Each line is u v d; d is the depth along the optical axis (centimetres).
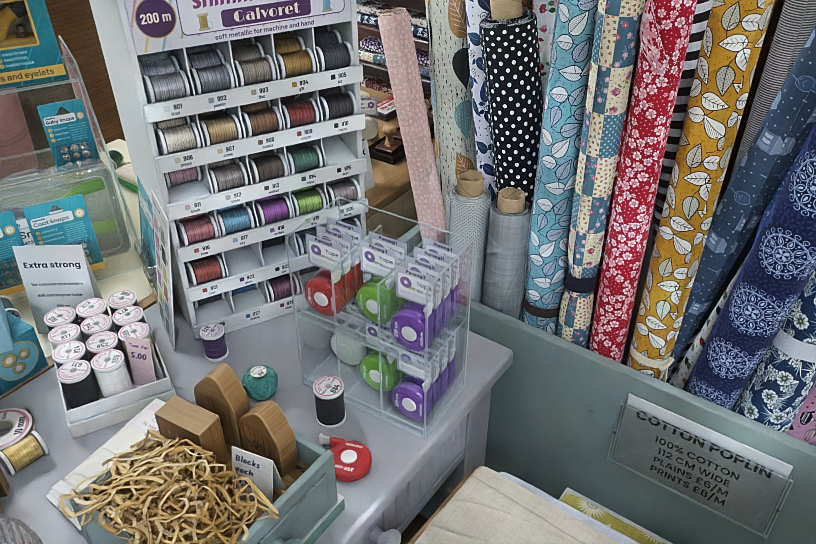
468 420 103.0
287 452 75.2
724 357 97.8
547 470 129.9
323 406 88.6
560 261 110.4
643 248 100.1
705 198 91.3
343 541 78.4
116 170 136.4
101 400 88.9
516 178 114.6
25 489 83.7
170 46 81.3
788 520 104.3
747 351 95.0
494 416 131.3
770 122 89.0
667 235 96.4
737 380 99.6
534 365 119.0
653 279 101.2
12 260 109.5
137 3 77.5
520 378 122.4
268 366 94.8
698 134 87.3
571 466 125.7
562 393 118.3
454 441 101.7
